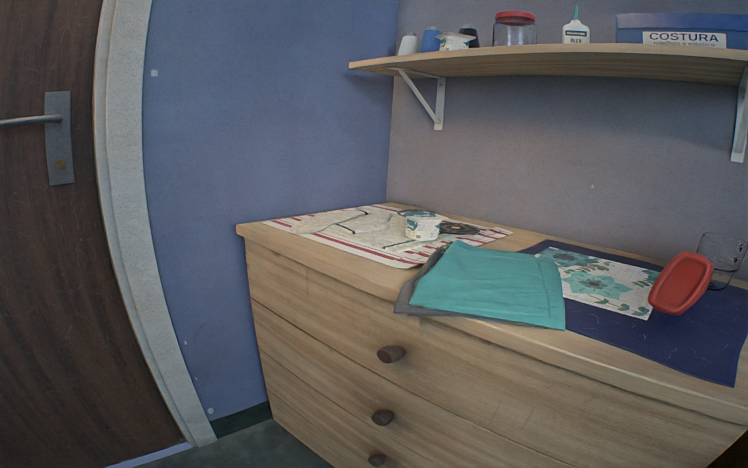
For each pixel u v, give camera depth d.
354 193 0.981
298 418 0.811
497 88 0.761
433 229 0.652
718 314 0.372
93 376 0.644
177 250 0.705
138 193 0.611
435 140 0.907
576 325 0.370
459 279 0.471
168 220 0.676
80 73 0.494
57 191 0.535
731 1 0.382
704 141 0.509
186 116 0.636
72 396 0.611
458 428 0.449
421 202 0.981
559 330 0.363
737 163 0.476
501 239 0.702
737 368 0.256
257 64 0.691
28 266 0.524
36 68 0.438
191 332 0.771
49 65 0.451
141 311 0.669
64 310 0.585
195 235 0.724
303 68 0.763
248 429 0.952
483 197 0.854
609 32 0.561
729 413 0.209
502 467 0.406
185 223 0.702
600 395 0.306
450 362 0.436
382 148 0.997
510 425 0.388
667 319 0.372
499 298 0.417
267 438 0.922
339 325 0.578
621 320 0.377
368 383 0.565
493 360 0.391
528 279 0.475
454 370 0.434
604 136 0.635
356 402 0.606
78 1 0.431
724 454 0.366
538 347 0.341
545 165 0.734
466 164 0.864
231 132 0.709
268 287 0.715
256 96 0.717
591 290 0.462
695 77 0.453
